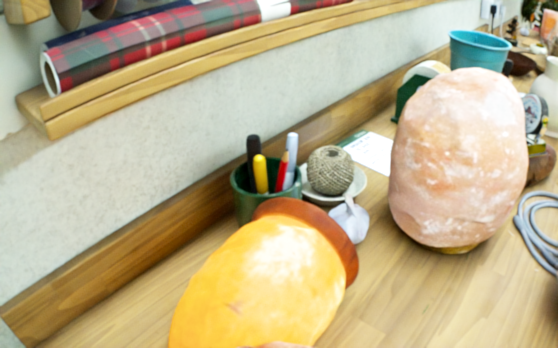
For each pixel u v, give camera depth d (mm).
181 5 330
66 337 387
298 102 635
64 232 387
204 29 301
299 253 338
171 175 486
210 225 548
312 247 350
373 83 788
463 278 448
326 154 583
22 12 198
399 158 442
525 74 1055
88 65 236
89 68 238
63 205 377
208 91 482
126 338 393
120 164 420
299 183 465
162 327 408
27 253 355
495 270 453
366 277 463
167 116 448
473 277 448
